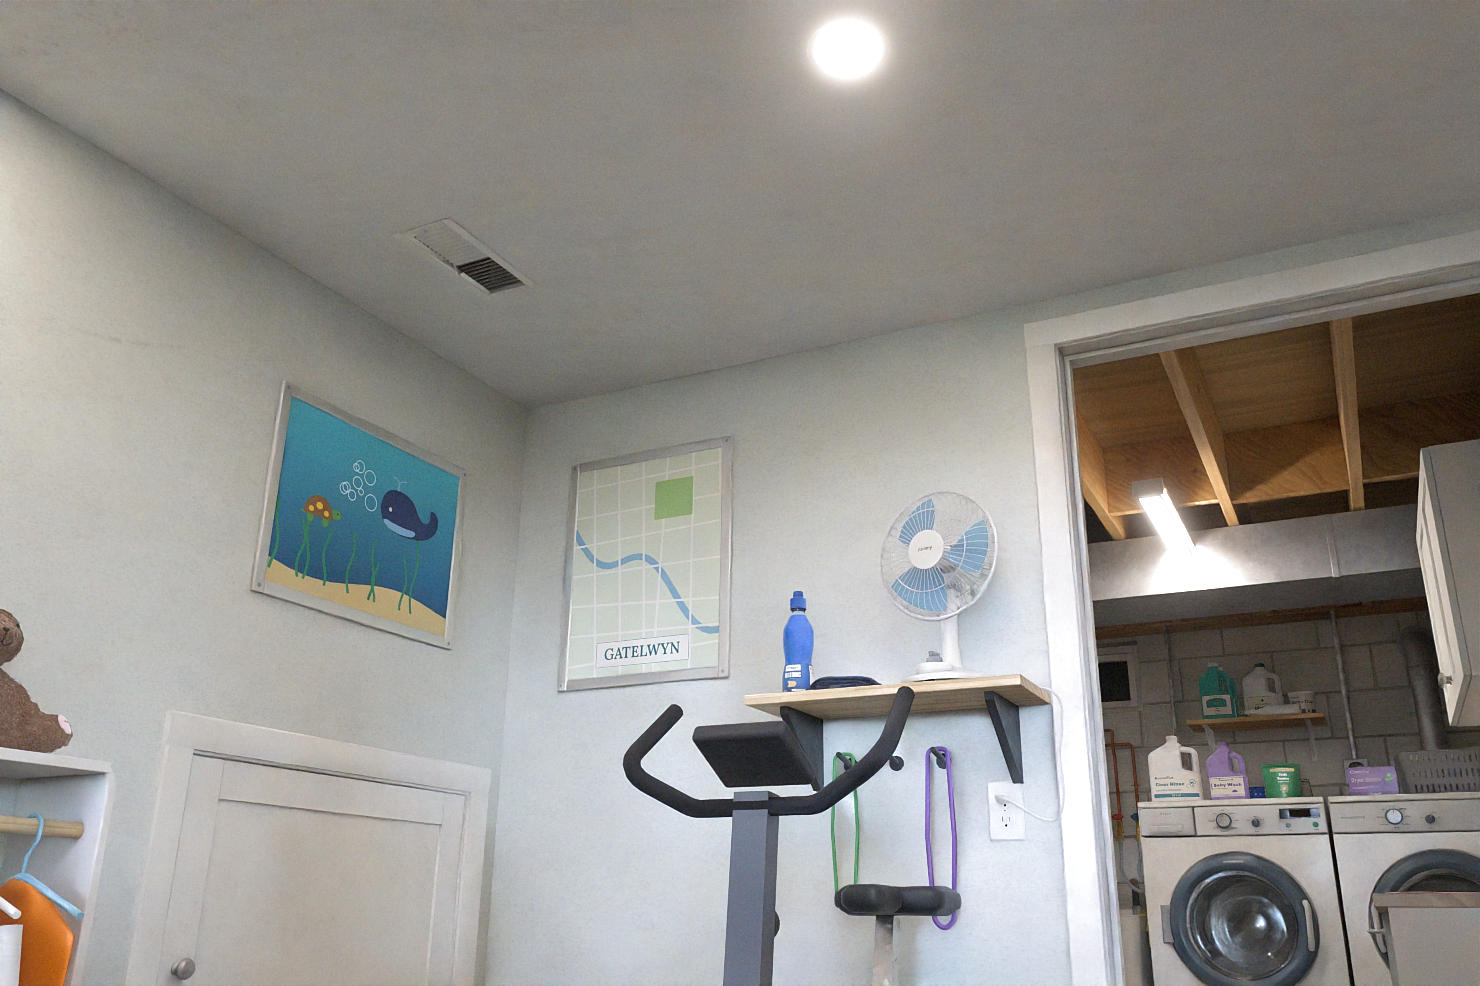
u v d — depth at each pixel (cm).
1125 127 206.5
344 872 244.3
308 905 235.0
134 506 212.2
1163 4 179.0
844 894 207.8
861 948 238.5
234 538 230.6
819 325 275.9
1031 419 254.5
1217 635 569.6
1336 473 403.5
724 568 278.5
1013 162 216.3
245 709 227.3
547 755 286.6
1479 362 369.0
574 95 200.5
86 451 205.5
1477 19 181.0
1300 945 443.6
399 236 241.6
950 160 216.0
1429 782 456.0
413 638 269.6
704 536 284.2
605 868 270.2
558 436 315.4
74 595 199.8
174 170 222.2
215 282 235.2
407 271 255.5
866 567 263.2
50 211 205.8
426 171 221.4
